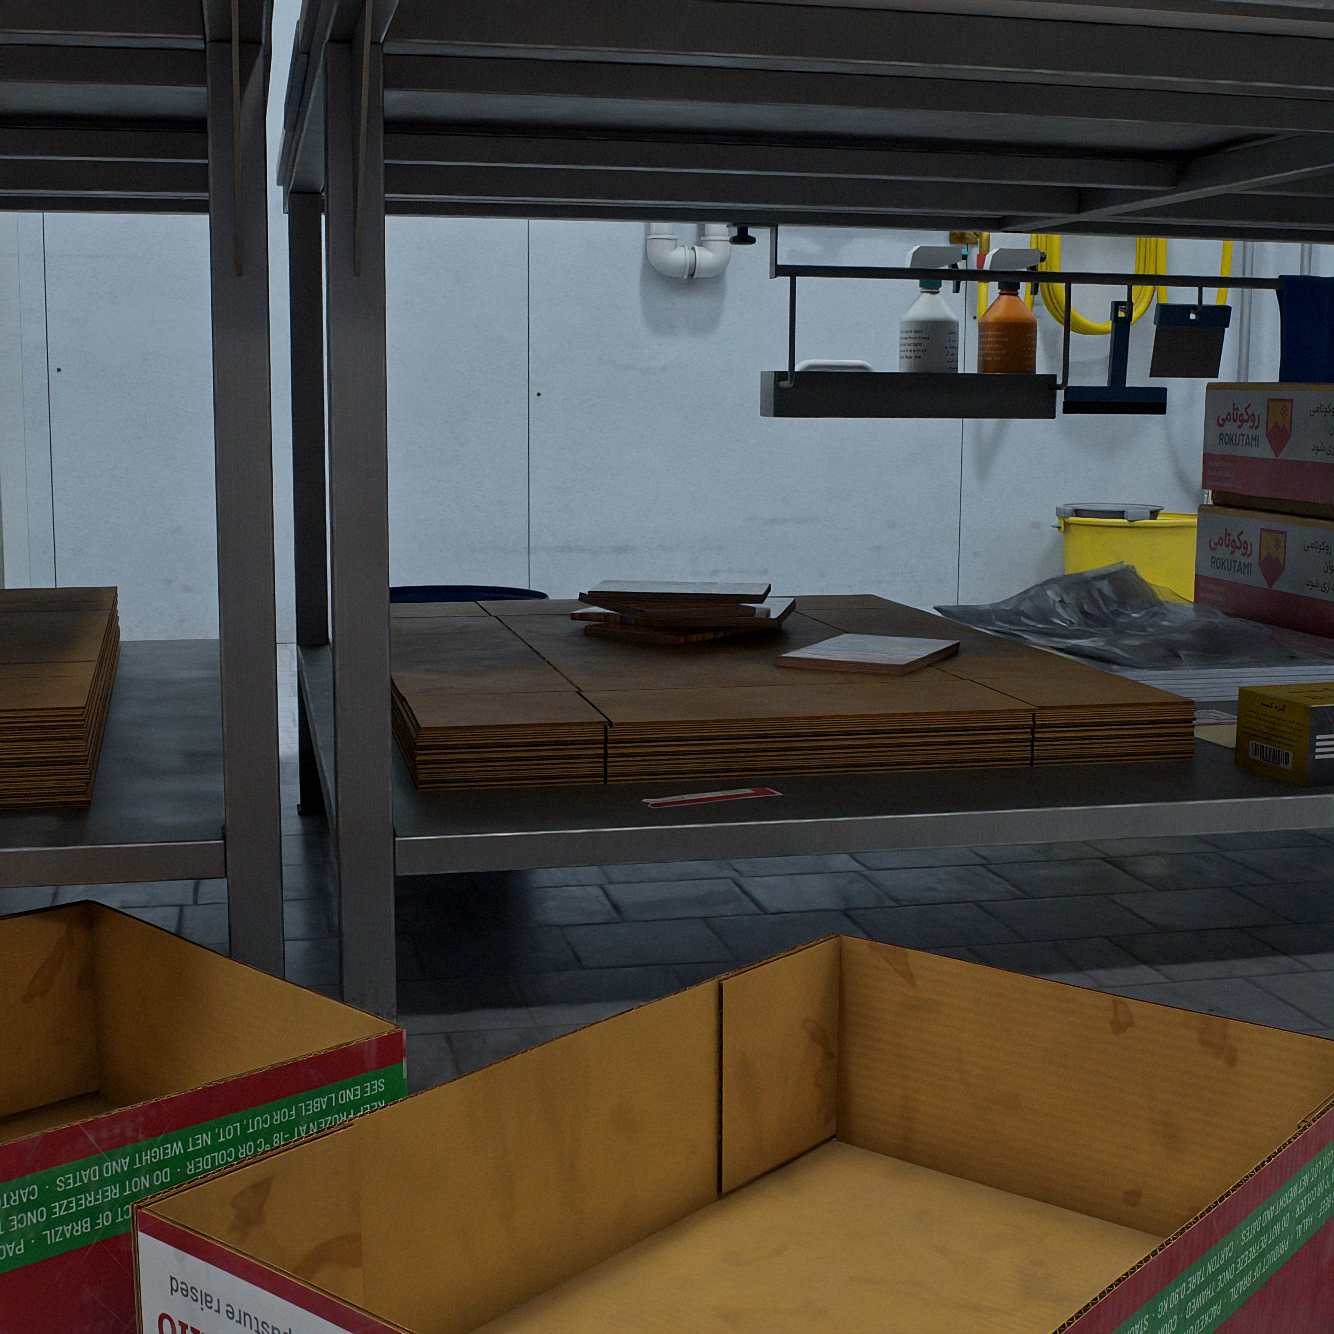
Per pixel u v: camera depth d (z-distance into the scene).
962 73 1.398
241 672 1.342
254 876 1.366
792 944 1.865
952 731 1.620
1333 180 2.303
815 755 1.595
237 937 1.369
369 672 1.347
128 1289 1.020
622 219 2.669
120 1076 1.407
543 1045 1.114
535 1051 1.109
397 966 1.784
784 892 2.057
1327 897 2.045
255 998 1.256
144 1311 0.892
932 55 1.371
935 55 1.372
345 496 1.325
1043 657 1.941
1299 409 2.374
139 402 3.858
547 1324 1.093
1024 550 4.335
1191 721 1.669
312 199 2.301
